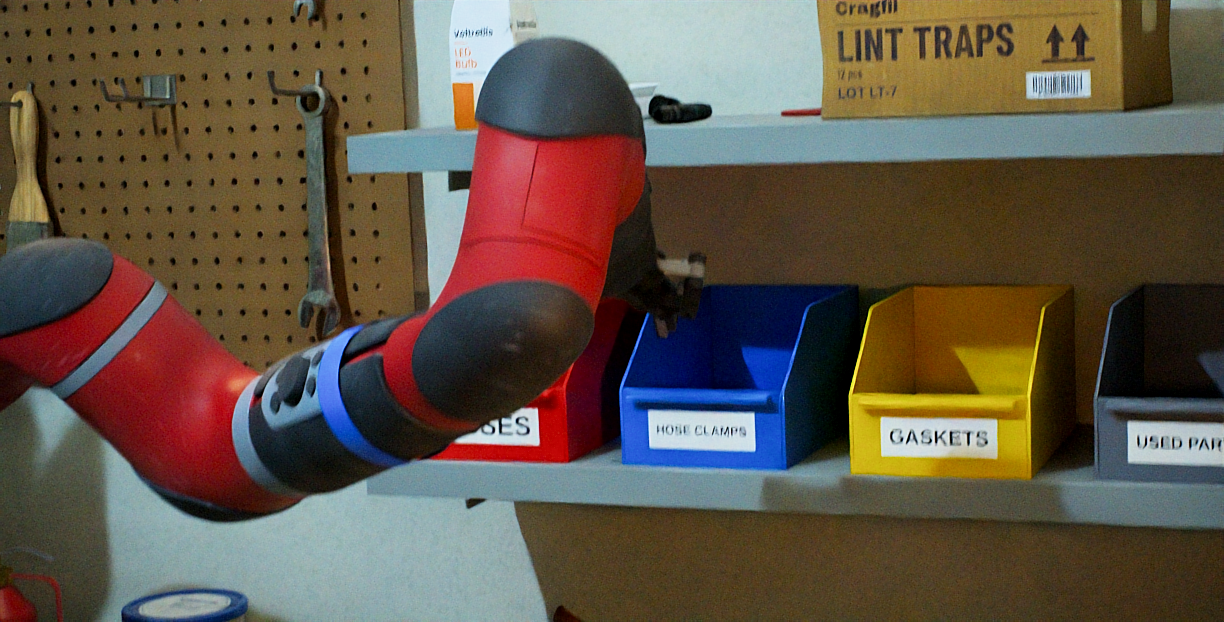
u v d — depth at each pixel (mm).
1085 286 1799
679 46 1903
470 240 1176
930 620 1888
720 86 1894
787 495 1657
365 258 2021
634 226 1307
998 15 1580
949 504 1610
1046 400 1656
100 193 2121
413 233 2025
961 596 1874
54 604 2238
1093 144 1536
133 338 1432
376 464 1305
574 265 1163
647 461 1712
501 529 2032
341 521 2096
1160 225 1769
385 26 1981
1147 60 1612
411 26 1998
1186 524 1547
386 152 1746
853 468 1643
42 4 2116
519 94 1187
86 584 2219
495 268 1158
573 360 1183
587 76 1189
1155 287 1759
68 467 2208
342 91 2006
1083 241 1794
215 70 2054
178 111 2075
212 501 1456
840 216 1869
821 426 1754
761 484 1664
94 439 2191
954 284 1840
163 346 1441
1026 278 1816
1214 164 1747
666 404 1699
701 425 1689
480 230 1172
